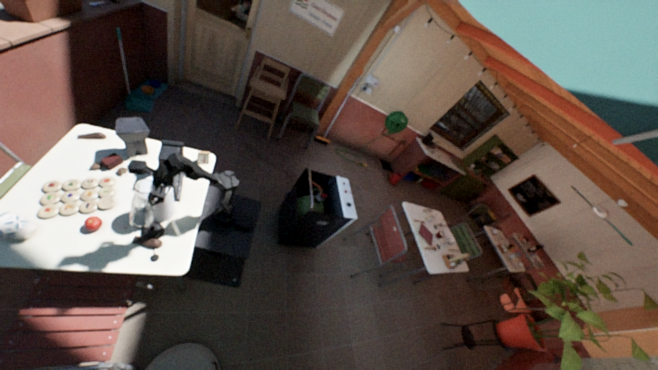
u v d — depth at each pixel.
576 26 0.292
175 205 0.977
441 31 2.294
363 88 2.824
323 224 1.594
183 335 1.166
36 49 0.978
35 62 0.995
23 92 0.977
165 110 2.187
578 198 3.477
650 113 0.331
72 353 0.659
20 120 1.001
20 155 1.050
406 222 3.255
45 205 0.678
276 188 2.340
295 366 1.359
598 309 2.904
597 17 0.260
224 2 3.945
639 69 0.280
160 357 1.009
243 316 1.408
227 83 2.823
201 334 1.217
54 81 1.152
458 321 2.454
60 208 0.699
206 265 1.485
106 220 0.778
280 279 1.725
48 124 1.193
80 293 0.773
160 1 1.775
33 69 0.996
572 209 3.527
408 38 2.349
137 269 0.741
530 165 4.344
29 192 0.680
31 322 0.645
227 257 1.604
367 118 3.321
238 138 2.519
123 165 0.949
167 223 0.907
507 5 0.340
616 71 0.309
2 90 0.869
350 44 2.368
